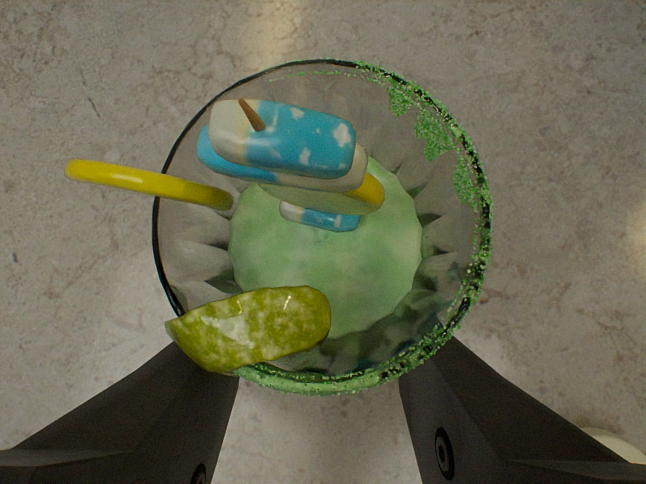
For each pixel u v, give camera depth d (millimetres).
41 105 245
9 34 252
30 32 251
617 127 226
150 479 76
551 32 235
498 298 218
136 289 228
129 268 230
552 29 235
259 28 244
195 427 92
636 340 212
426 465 101
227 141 63
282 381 78
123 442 72
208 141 73
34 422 222
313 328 77
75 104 244
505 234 222
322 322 78
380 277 102
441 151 85
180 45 245
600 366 211
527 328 215
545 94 231
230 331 75
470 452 80
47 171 240
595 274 217
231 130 63
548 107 230
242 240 105
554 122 228
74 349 226
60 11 252
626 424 207
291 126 63
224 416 109
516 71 233
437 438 92
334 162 63
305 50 241
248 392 218
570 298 216
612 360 212
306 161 63
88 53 248
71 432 74
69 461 55
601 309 215
